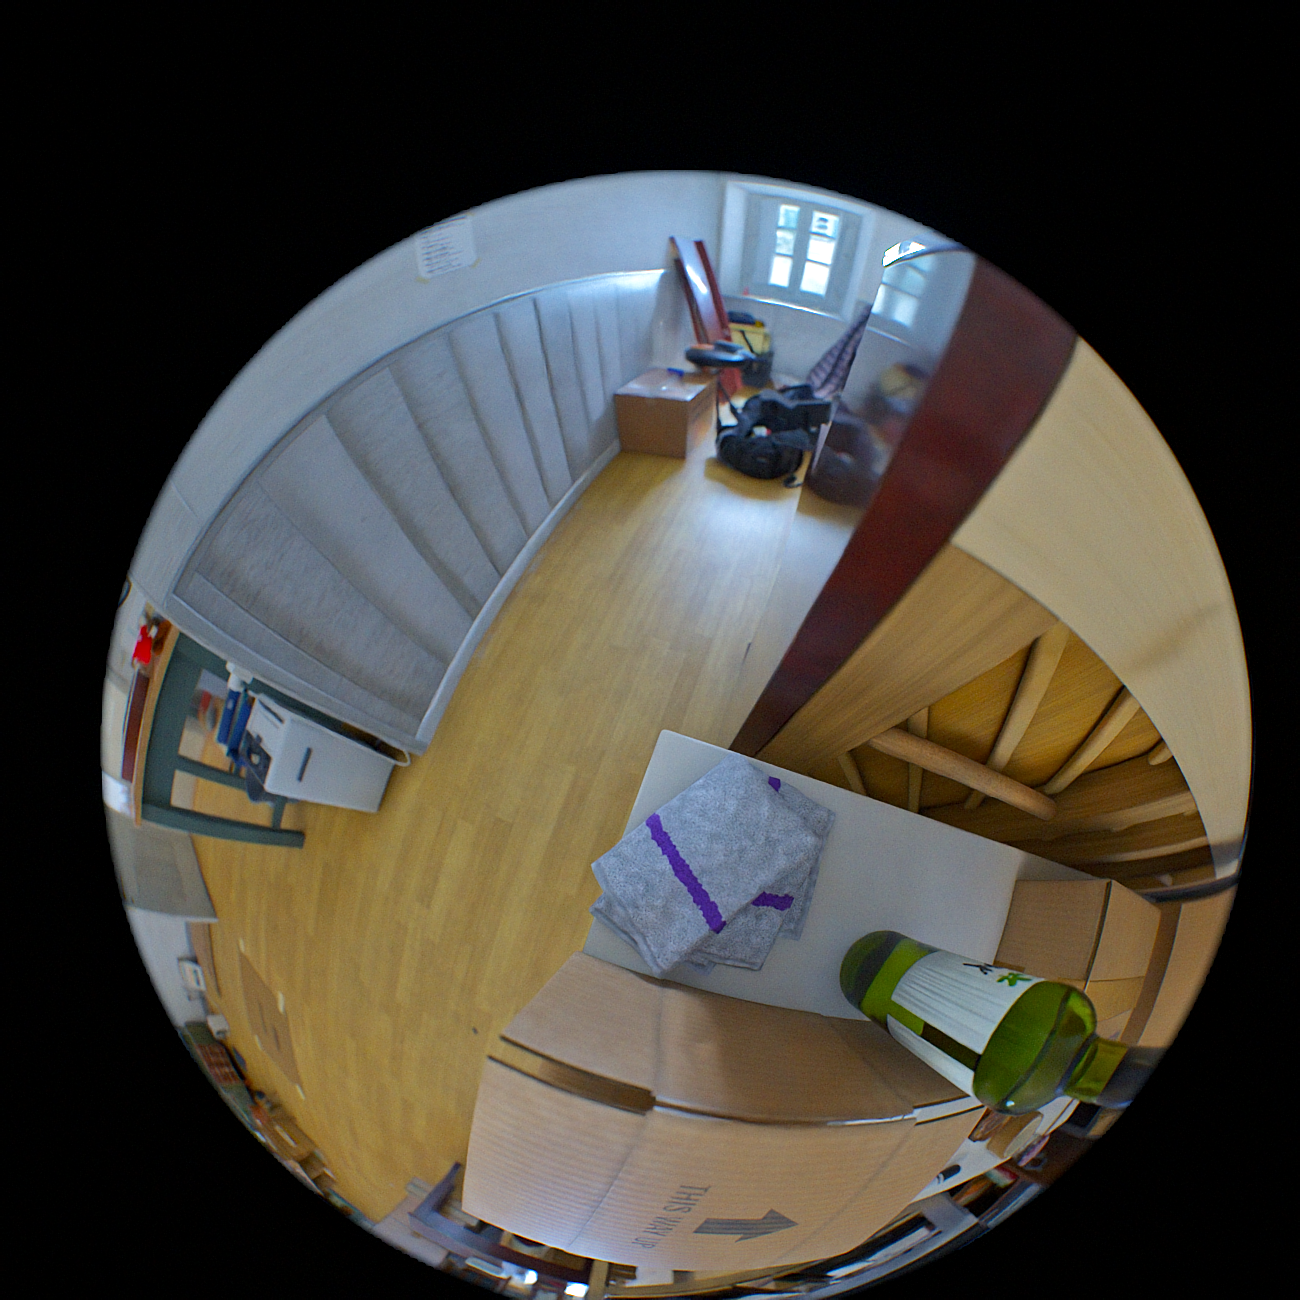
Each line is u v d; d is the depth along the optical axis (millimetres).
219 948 655
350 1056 687
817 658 202
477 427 675
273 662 424
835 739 308
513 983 864
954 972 144
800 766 417
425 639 899
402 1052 743
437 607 898
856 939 259
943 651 152
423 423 508
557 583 1221
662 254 579
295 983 744
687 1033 166
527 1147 84
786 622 247
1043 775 293
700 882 240
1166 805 111
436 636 941
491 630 1166
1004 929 252
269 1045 544
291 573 394
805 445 1265
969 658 146
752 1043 168
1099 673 138
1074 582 73
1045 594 88
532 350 625
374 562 610
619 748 1060
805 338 1428
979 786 289
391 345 252
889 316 71
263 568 318
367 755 876
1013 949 226
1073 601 80
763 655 358
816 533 211
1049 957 175
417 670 909
